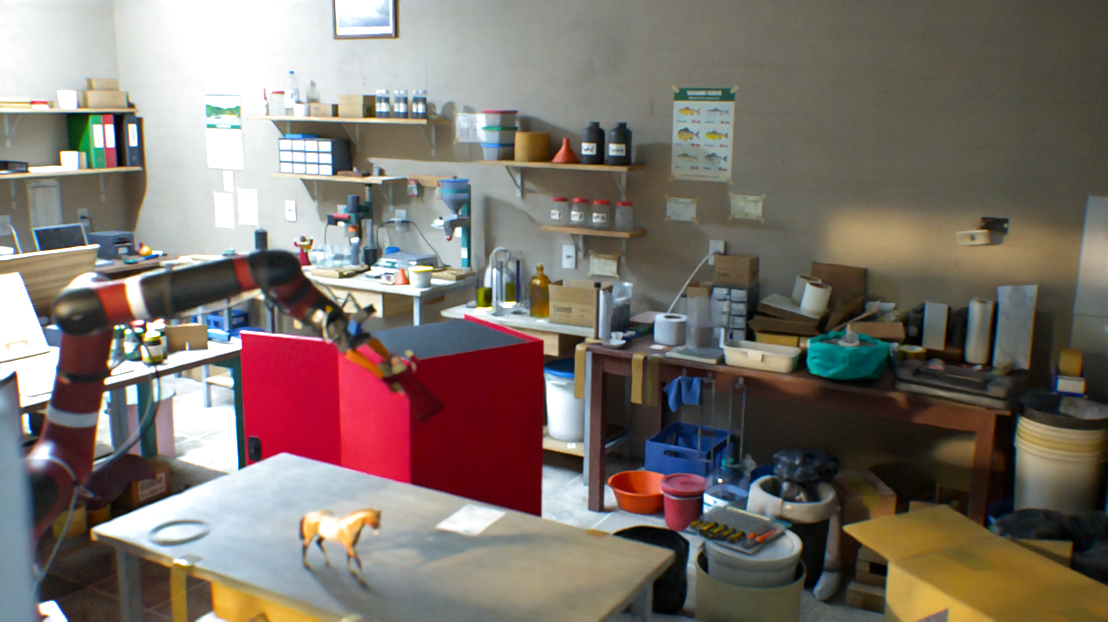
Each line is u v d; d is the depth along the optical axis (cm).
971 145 407.5
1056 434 338.9
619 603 198.3
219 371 621.9
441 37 527.5
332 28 563.2
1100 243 389.8
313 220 595.2
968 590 238.7
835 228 440.9
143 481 384.8
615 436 497.1
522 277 527.8
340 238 586.9
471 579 206.9
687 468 453.5
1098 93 382.0
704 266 475.0
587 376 460.7
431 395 219.4
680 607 346.6
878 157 426.6
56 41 619.9
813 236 446.4
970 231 401.2
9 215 606.7
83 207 648.7
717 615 319.4
